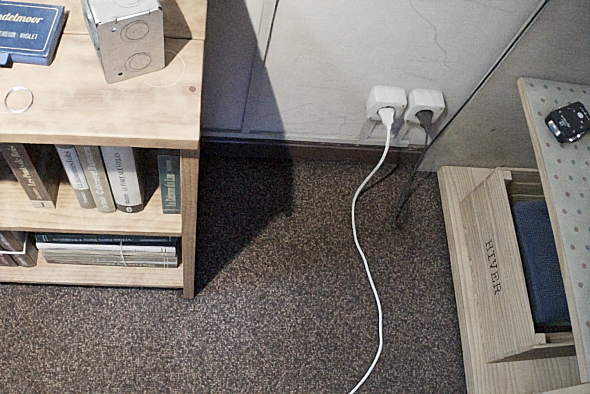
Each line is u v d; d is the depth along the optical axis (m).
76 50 0.577
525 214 1.181
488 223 1.226
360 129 1.294
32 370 1.093
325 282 1.277
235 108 1.197
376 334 1.246
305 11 0.929
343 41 1.004
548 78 1.067
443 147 1.325
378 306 1.269
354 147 1.354
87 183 0.769
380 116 1.150
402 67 1.079
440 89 1.150
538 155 0.996
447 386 1.222
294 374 1.181
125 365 1.131
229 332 1.196
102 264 1.115
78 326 1.147
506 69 1.041
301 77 1.102
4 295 1.144
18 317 1.131
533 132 1.013
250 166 1.367
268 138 1.298
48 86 0.554
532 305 1.135
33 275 1.090
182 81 0.582
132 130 0.549
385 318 1.265
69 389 1.091
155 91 0.571
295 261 1.286
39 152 0.733
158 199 0.871
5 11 0.560
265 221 1.314
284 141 1.312
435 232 1.376
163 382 1.130
